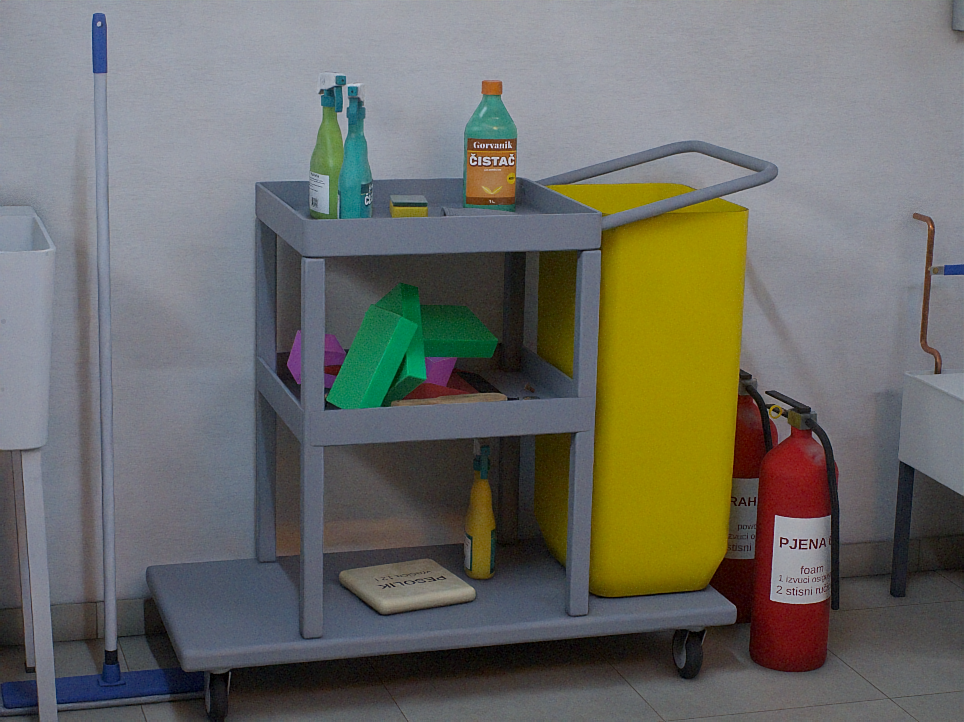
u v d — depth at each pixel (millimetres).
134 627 3960
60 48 3679
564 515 3827
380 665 3844
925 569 4464
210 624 3586
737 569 4084
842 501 4375
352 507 4047
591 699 3706
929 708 3704
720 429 3716
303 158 3857
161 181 3788
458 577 3777
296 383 3843
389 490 4062
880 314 4298
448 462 4086
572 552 3638
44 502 3861
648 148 4058
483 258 4009
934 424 4081
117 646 3907
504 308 3964
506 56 3929
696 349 3664
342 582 3783
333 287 3932
